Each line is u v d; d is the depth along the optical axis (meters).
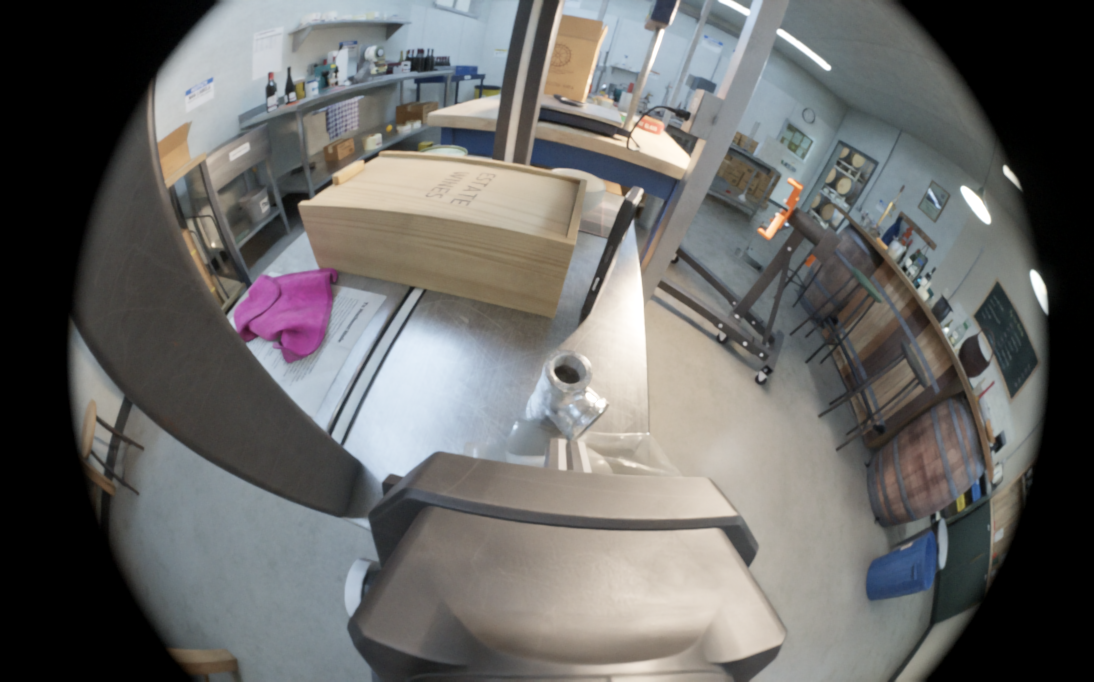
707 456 1.133
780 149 2.451
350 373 0.257
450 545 0.052
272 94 0.732
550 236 0.275
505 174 0.371
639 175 0.738
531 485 0.076
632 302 0.407
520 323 0.341
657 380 1.323
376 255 0.307
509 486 0.074
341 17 0.820
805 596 0.749
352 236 0.286
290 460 0.117
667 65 3.451
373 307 0.310
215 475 0.577
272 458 0.102
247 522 0.554
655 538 0.061
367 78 1.348
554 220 0.309
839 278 1.773
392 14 1.357
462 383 0.280
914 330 1.047
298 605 0.472
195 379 0.053
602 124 0.650
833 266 1.809
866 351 1.509
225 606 0.292
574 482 0.080
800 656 0.544
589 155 0.715
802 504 1.048
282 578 0.504
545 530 0.062
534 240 0.275
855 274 1.256
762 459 1.170
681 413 1.240
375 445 0.224
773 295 2.172
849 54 1.008
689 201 0.660
